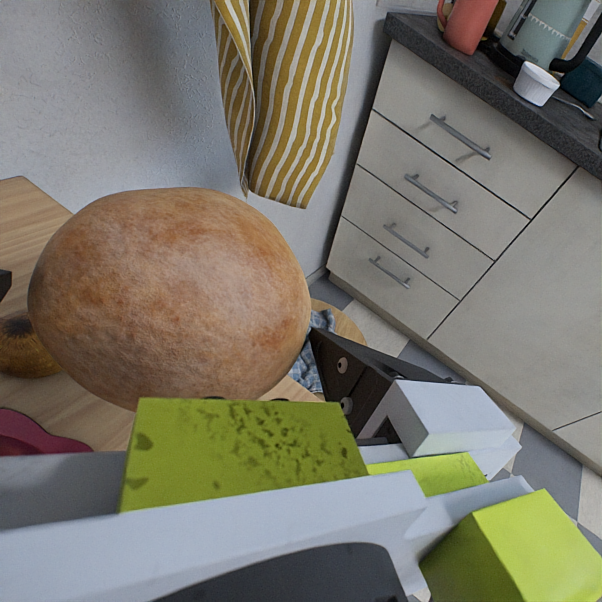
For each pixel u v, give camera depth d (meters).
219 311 0.096
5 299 0.273
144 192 0.099
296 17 0.288
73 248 0.084
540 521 0.067
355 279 1.230
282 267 0.112
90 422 0.248
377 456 0.079
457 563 0.060
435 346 1.245
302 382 0.597
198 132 0.502
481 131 0.729
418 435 0.083
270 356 0.112
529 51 0.717
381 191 0.944
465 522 0.060
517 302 0.953
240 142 0.354
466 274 0.978
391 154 0.862
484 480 0.089
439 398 0.097
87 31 0.330
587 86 0.877
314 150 0.373
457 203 0.857
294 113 0.339
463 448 0.096
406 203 0.929
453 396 0.103
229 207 0.108
